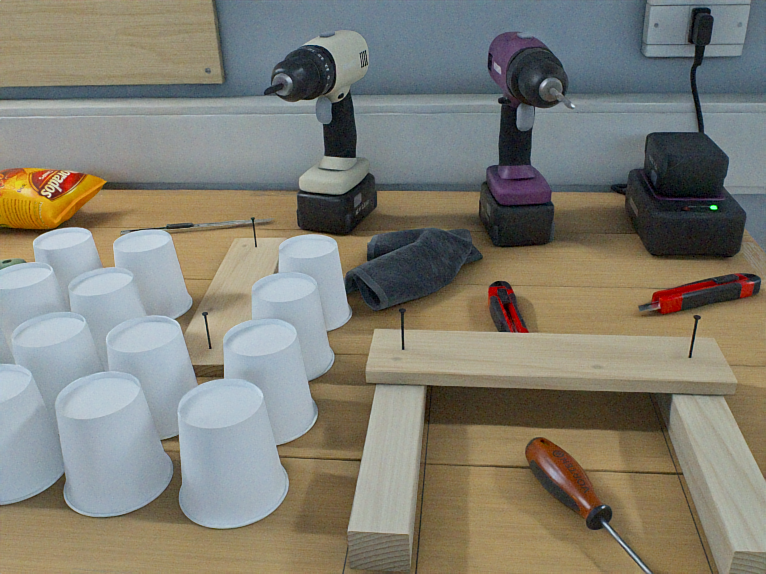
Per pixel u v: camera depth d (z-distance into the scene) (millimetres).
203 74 1026
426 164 1005
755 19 935
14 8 1012
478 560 439
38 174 911
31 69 1049
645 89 988
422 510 477
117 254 685
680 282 743
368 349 651
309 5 985
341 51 808
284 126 1002
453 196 979
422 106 974
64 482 510
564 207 932
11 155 1064
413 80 1016
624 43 965
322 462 521
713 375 525
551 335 581
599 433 539
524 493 487
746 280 708
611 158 975
